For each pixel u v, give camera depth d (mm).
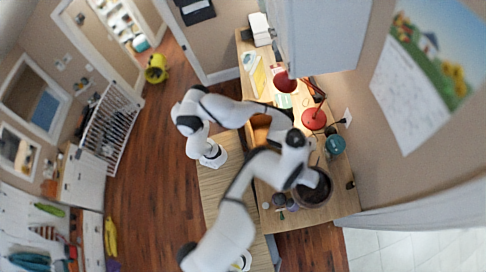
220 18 1652
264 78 1286
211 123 2210
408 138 419
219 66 2265
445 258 916
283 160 527
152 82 2711
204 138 996
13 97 741
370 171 722
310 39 528
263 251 977
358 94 710
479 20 88
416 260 1060
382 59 459
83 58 1487
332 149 867
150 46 3638
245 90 1348
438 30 202
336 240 1400
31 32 700
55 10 746
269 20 821
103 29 1810
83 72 1661
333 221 1479
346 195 901
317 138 1075
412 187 418
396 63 397
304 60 610
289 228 885
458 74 190
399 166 489
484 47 102
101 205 1868
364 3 395
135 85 2692
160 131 2323
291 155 521
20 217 629
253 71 1082
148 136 2332
